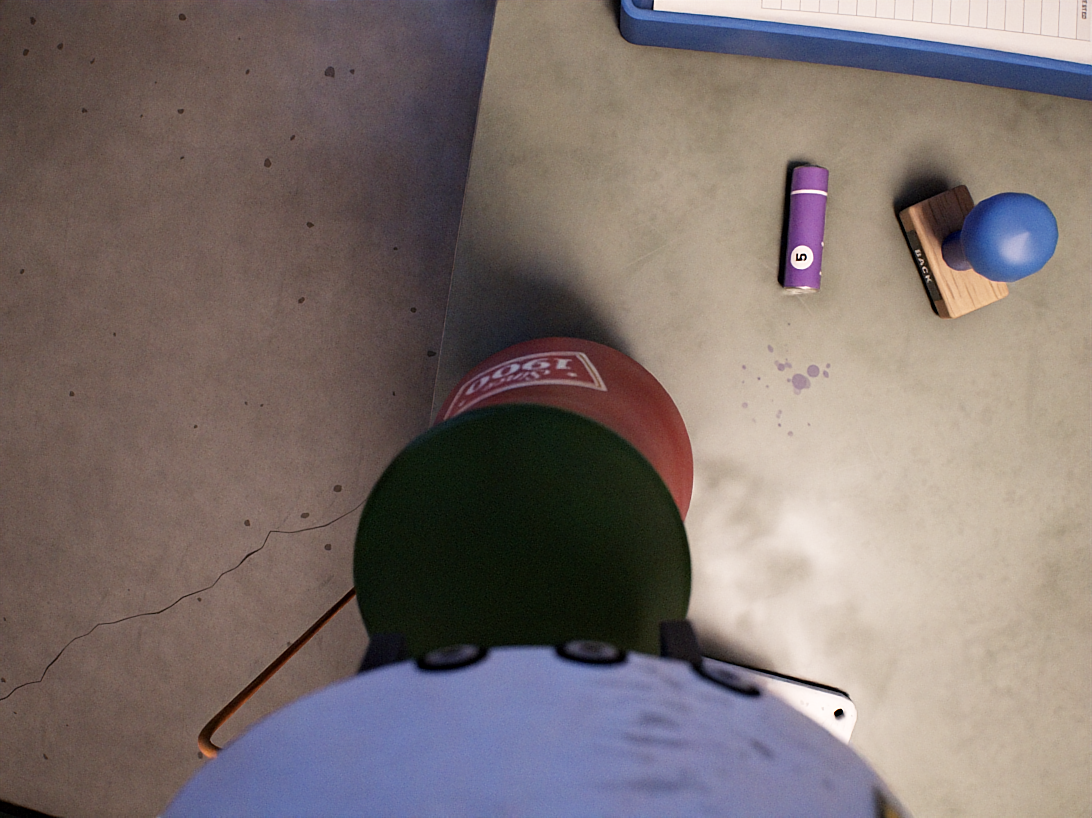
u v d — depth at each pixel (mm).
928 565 320
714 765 54
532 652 69
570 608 119
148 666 1324
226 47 1226
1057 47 291
